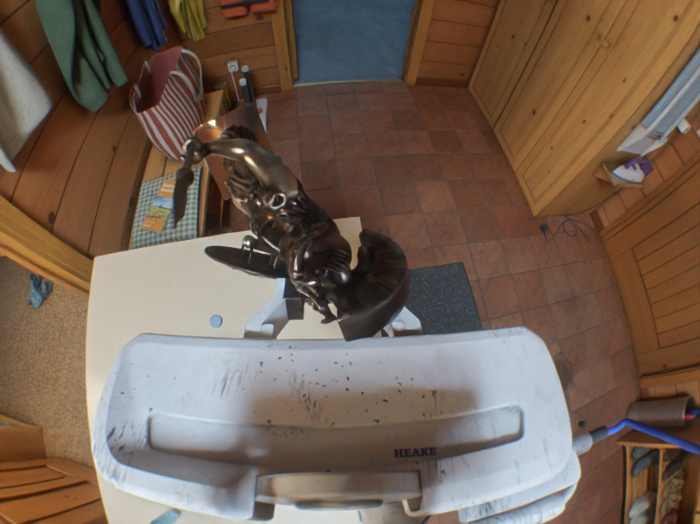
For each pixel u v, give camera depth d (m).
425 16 1.441
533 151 1.468
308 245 0.143
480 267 1.460
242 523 0.445
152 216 0.952
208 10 1.204
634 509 0.767
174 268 0.650
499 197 1.635
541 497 0.077
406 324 0.137
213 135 0.322
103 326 0.583
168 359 0.108
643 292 1.222
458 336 0.124
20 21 0.254
